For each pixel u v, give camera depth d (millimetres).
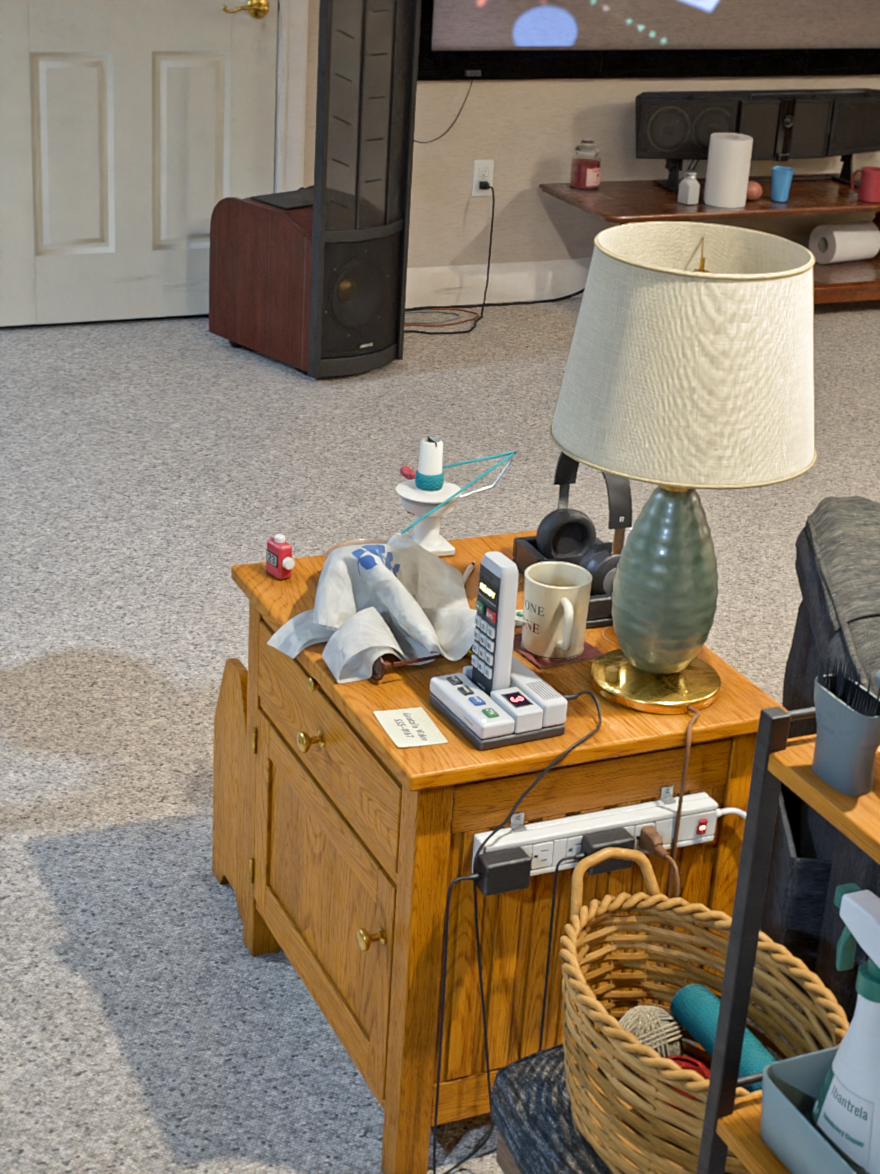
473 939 2292
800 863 2412
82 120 5503
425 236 6079
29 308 5650
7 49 5341
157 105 5587
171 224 5730
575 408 2170
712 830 2338
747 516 4613
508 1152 2142
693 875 2399
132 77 5512
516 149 6092
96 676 3642
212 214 5473
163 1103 2525
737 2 6198
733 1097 1638
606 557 2514
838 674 1470
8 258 5568
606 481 2491
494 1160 2460
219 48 5583
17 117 5423
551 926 2265
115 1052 2616
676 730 2268
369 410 5177
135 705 3544
